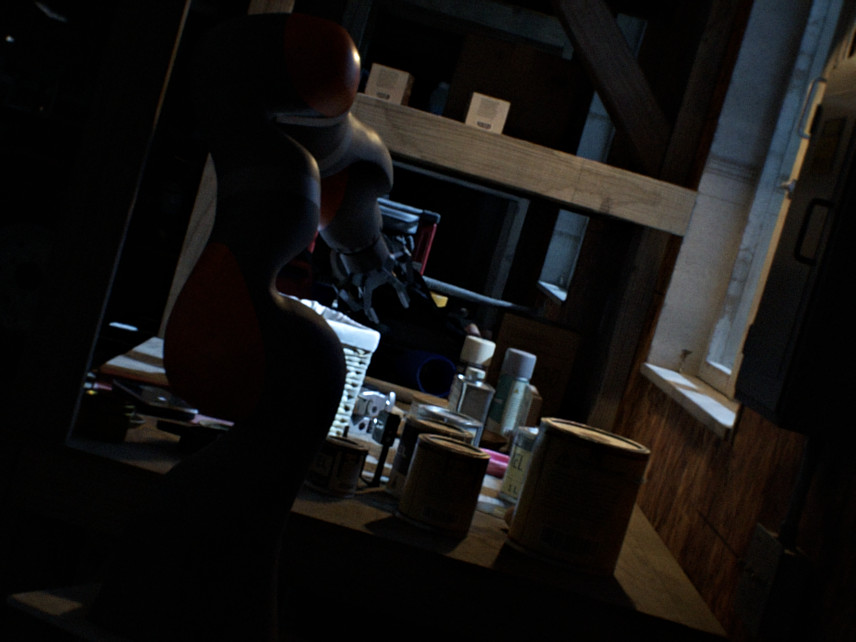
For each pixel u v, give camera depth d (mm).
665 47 5275
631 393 3999
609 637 2450
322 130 2477
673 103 4232
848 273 2060
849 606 1976
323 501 2572
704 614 2565
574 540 2586
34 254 8880
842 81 2231
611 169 3846
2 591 2499
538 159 3845
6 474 2436
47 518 2491
